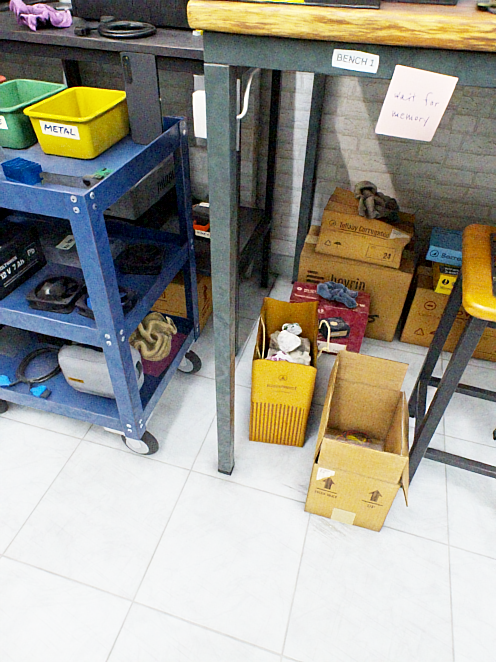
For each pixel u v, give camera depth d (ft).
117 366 2.899
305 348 3.873
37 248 3.318
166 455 3.787
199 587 3.044
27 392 3.638
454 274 4.240
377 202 4.236
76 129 2.600
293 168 4.918
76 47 3.182
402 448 3.103
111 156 2.796
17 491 3.527
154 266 3.329
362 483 3.015
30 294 3.035
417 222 4.901
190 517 3.397
